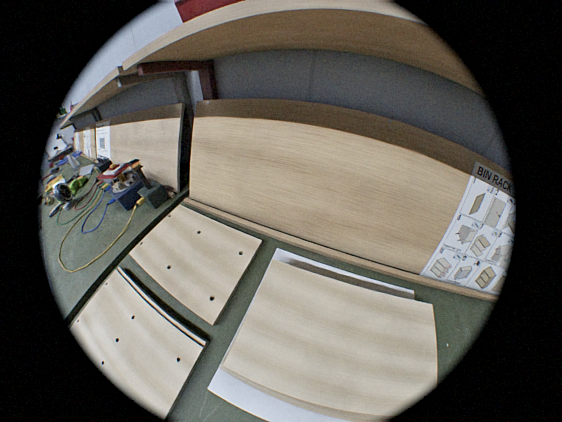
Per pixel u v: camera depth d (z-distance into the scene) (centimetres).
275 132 30.3
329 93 26.8
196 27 10.4
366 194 27.6
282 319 19.3
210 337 20.2
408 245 26.8
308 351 16.1
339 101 27.1
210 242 32.4
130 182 41.8
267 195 35.1
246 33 13.3
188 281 25.6
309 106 26.5
